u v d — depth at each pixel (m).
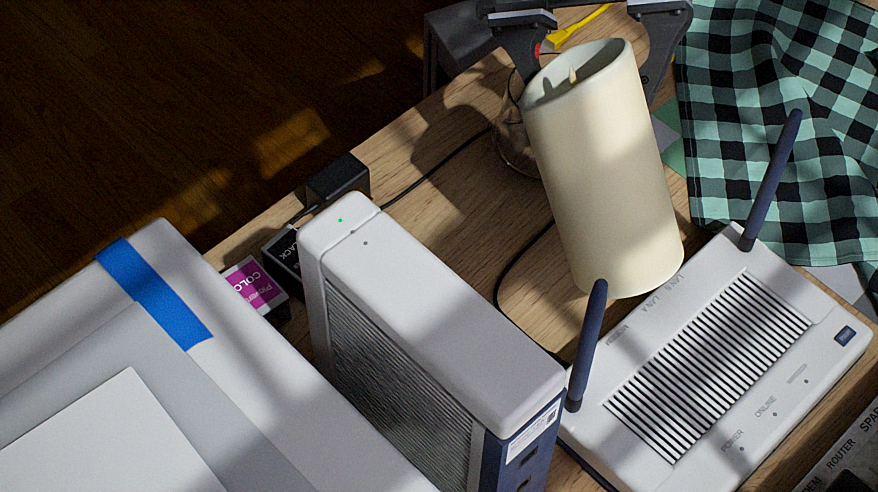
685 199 1.016
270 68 2.128
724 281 0.919
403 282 0.711
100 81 2.105
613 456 0.832
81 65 2.128
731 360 0.880
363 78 2.117
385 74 2.123
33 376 0.724
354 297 0.717
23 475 0.679
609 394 0.861
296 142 2.028
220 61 2.137
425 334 0.691
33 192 1.958
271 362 0.735
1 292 1.841
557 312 0.947
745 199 1.014
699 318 0.902
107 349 0.736
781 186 1.023
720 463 0.829
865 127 1.064
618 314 0.947
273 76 2.117
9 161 1.996
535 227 0.996
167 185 1.970
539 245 0.985
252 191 1.966
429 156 1.038
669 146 1.049
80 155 2.005
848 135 1.058
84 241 1.901
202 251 1.894
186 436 0.703
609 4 1.148
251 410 0.715
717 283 0.918
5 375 0.725
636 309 0.904
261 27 2.189
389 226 0.735
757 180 1.027
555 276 0.967
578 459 0.863
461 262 0.974
